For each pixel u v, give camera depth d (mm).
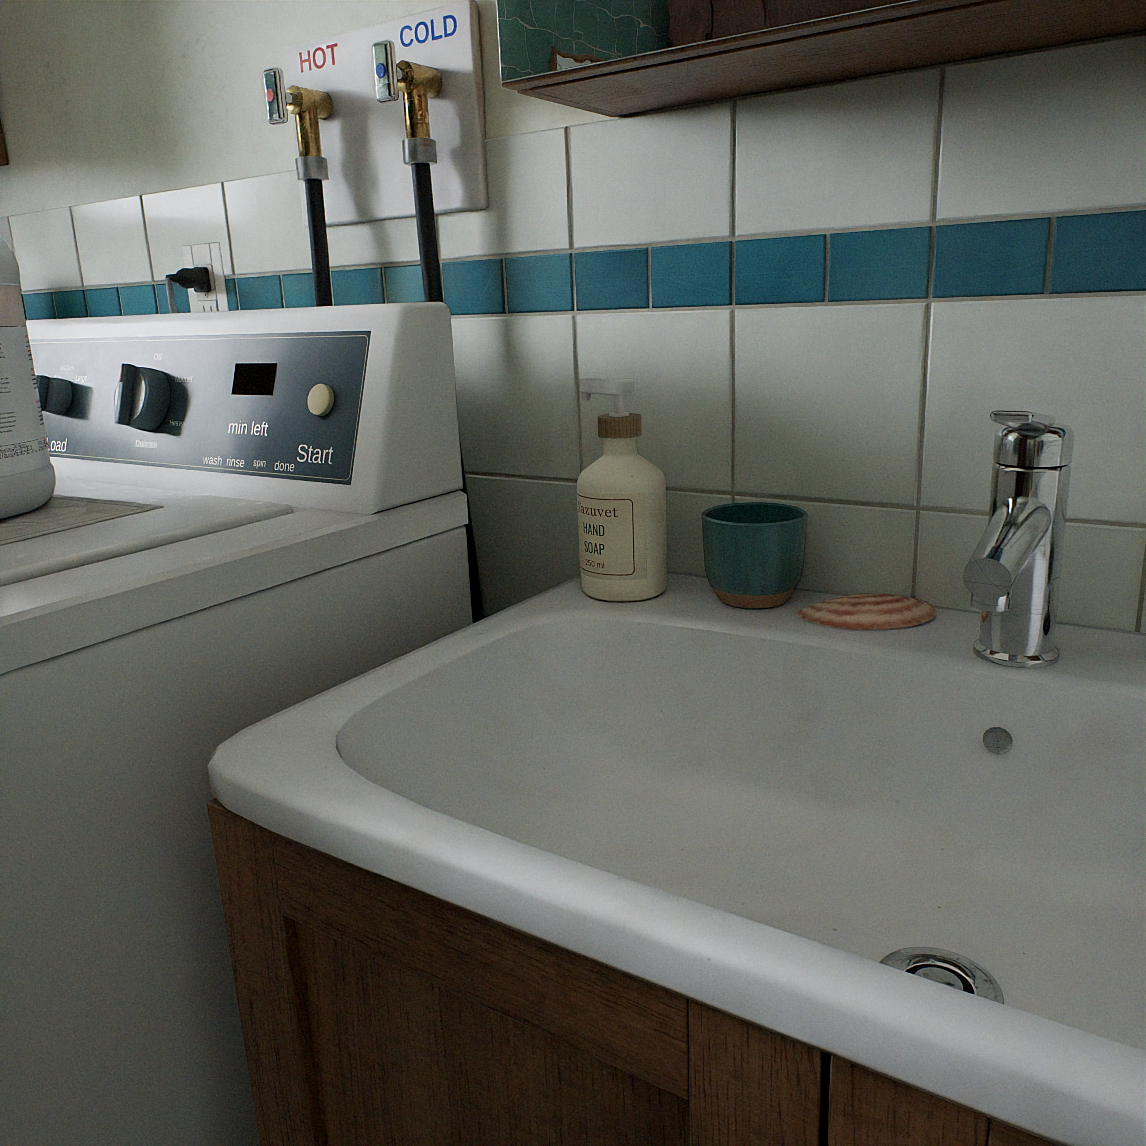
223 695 657
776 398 770
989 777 623
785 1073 368
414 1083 517
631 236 805
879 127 680
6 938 551
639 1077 412
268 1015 568
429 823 456
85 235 1219
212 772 530
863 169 692
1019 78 626
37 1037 574
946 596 733
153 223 1140
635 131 781
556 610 765
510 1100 476
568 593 808
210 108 1048
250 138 1026
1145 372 627
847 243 710
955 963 551
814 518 777
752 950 358
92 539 686
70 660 564
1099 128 609
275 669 692
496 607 988
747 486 802
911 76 661
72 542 679
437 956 467
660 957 372
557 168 827
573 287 849
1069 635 665
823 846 665
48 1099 584
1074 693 588
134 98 1112
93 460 970
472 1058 484
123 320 961
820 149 705
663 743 745
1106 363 638
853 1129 356
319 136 932
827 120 697
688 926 373
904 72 663
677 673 735
